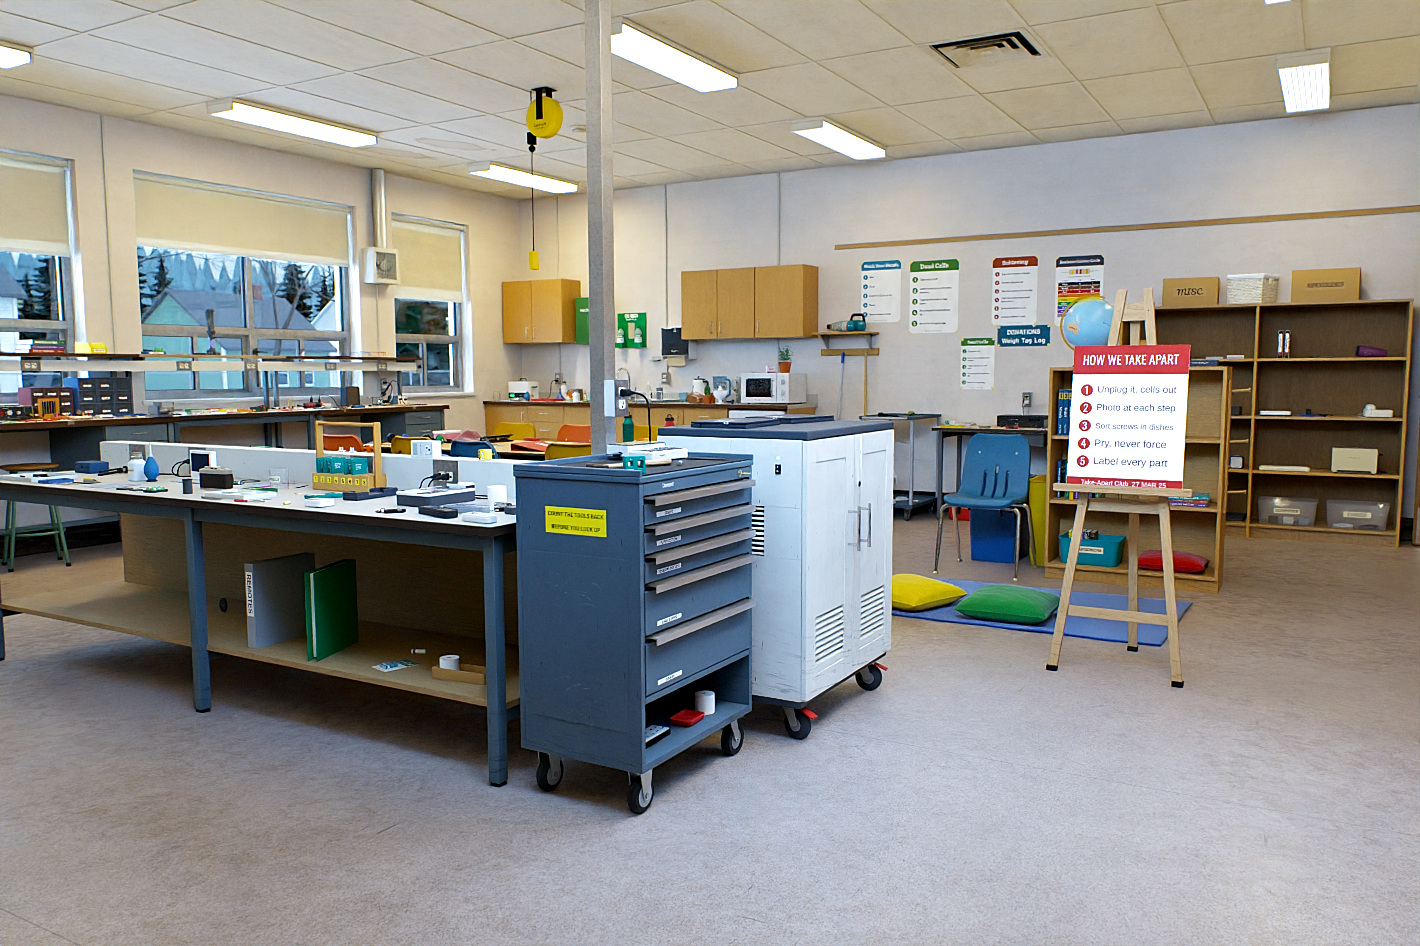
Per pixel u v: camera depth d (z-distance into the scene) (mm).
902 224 9031
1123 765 3218
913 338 9070
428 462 3801
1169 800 2955
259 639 3693
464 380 10665
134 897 2431
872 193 9140
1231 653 4483
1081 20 5447
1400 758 3267
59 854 2650
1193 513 5956
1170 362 4061
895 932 2266
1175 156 7935
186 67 6215
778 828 2784
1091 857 2611
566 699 2904
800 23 5470
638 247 10380
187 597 4534
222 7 5206
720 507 3087
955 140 8276
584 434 7822
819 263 9442
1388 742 3407
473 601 3805
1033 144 8419
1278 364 7701
